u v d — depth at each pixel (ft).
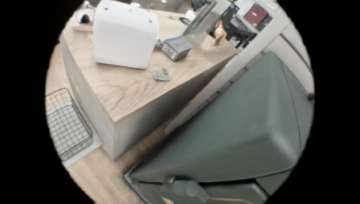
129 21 0.789
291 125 0.280
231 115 0.531
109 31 0.778
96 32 0.753
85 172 2.526
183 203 0.803
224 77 2.050
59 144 1.565
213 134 0.504
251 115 0.362
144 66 1.144
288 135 0.237
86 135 1.866
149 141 3.777
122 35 0.831
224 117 0.595
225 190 0.412
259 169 0.282
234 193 0.387
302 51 1.217
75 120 1.906
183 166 0.529
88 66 0.955
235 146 0.310
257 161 0.277
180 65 1.603
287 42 1.327
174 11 9.250
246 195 0.353
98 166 2.758
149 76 1.225
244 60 1.743
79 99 1.817
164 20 2.257
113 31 0.787
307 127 0.384
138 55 1.017
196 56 1.975
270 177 0.270
